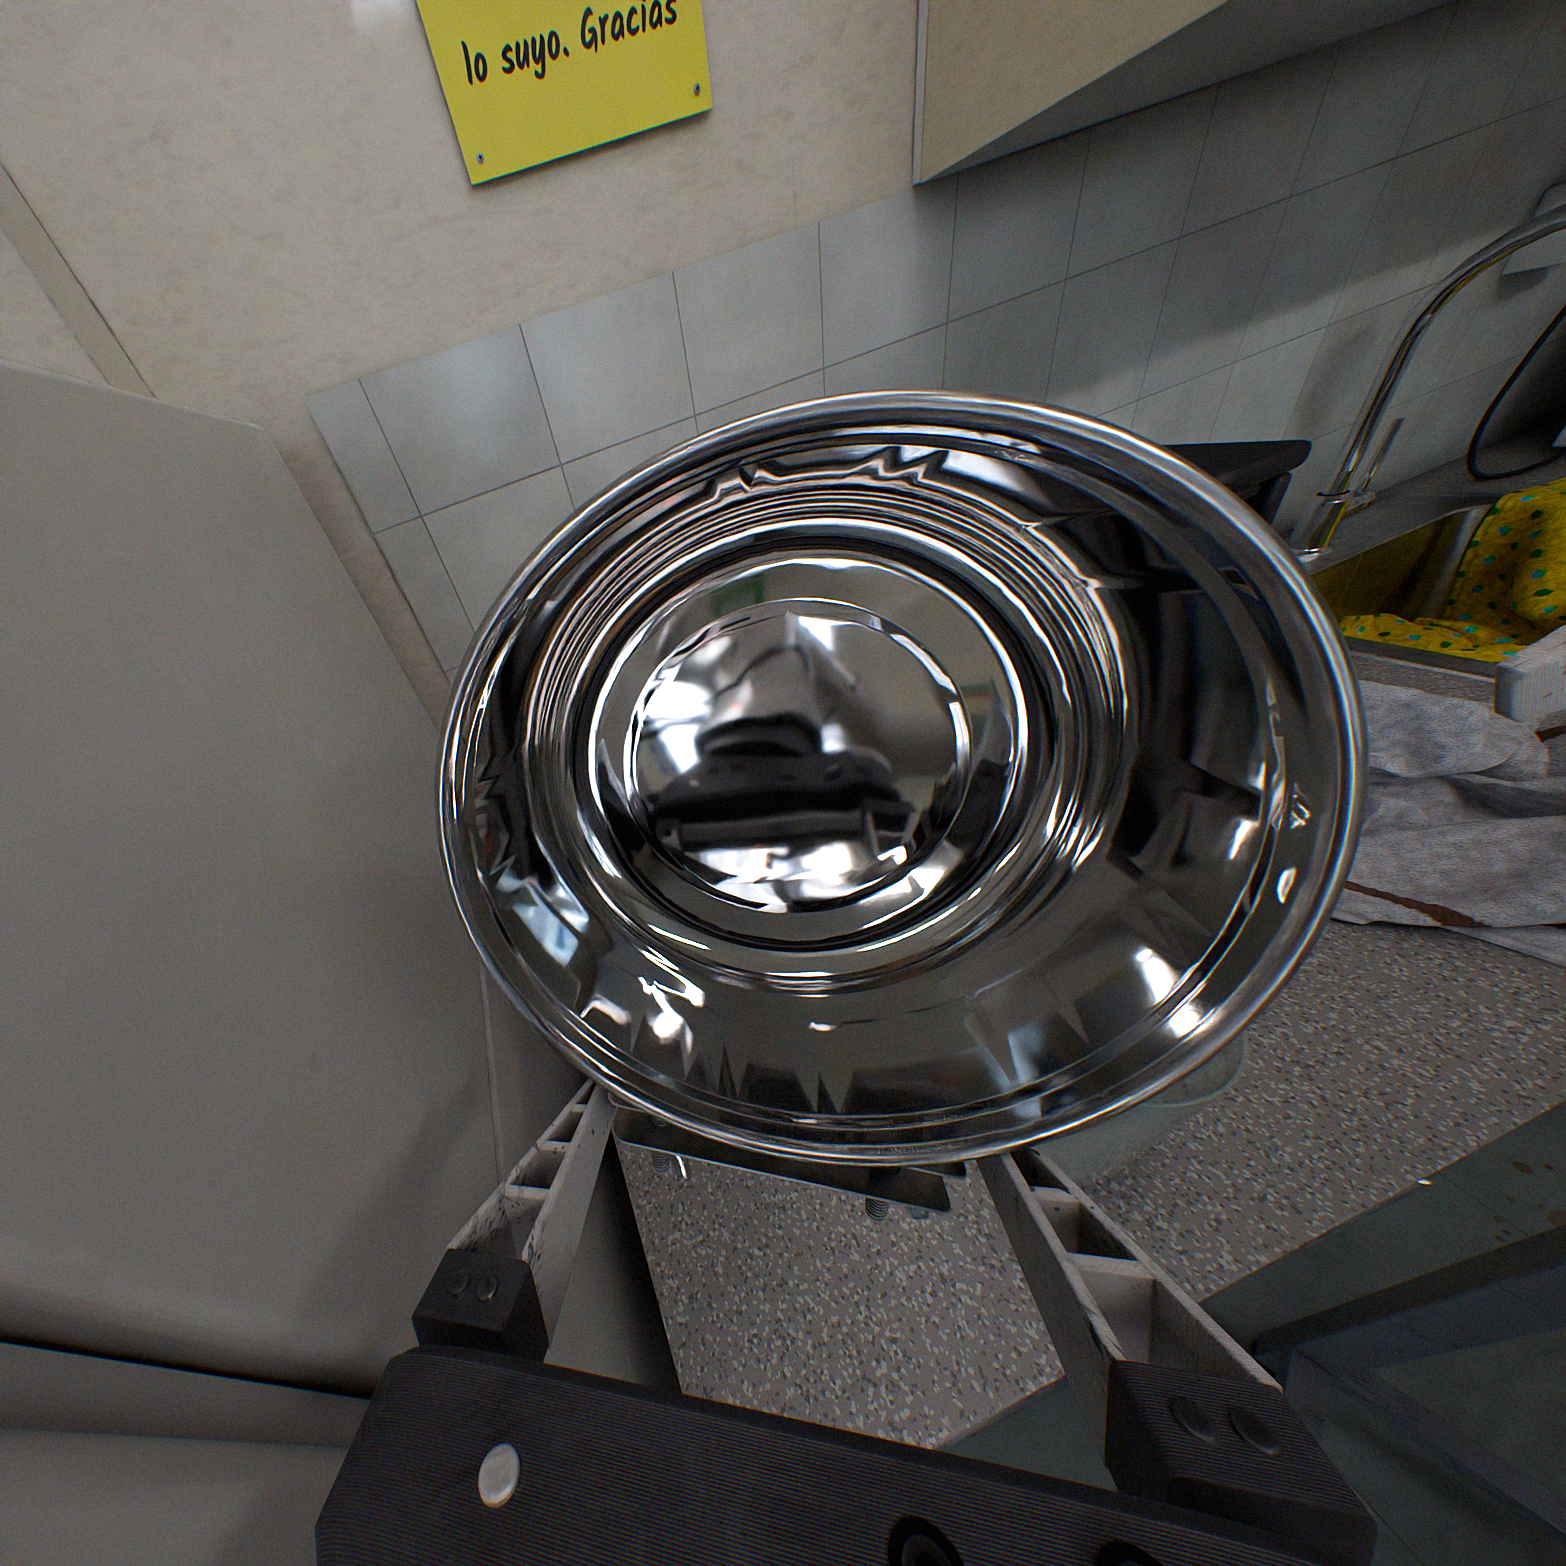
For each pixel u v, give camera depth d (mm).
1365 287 677
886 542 129
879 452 84
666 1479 68
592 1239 385
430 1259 191
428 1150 220
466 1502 69
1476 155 628
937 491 104
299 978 185
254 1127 141
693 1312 340
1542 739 453
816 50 429
